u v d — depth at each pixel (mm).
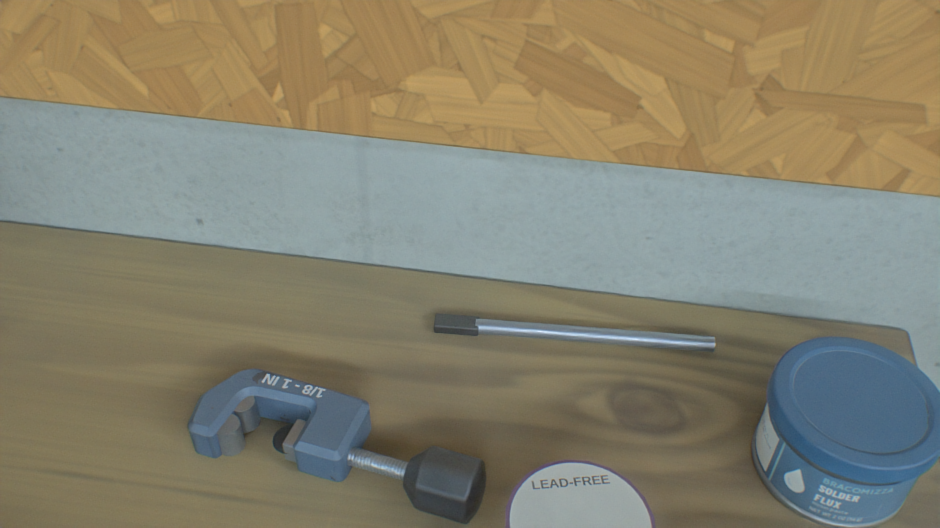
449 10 398
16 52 449
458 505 395
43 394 460
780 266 491
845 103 400
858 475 383
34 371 470
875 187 426
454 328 488
